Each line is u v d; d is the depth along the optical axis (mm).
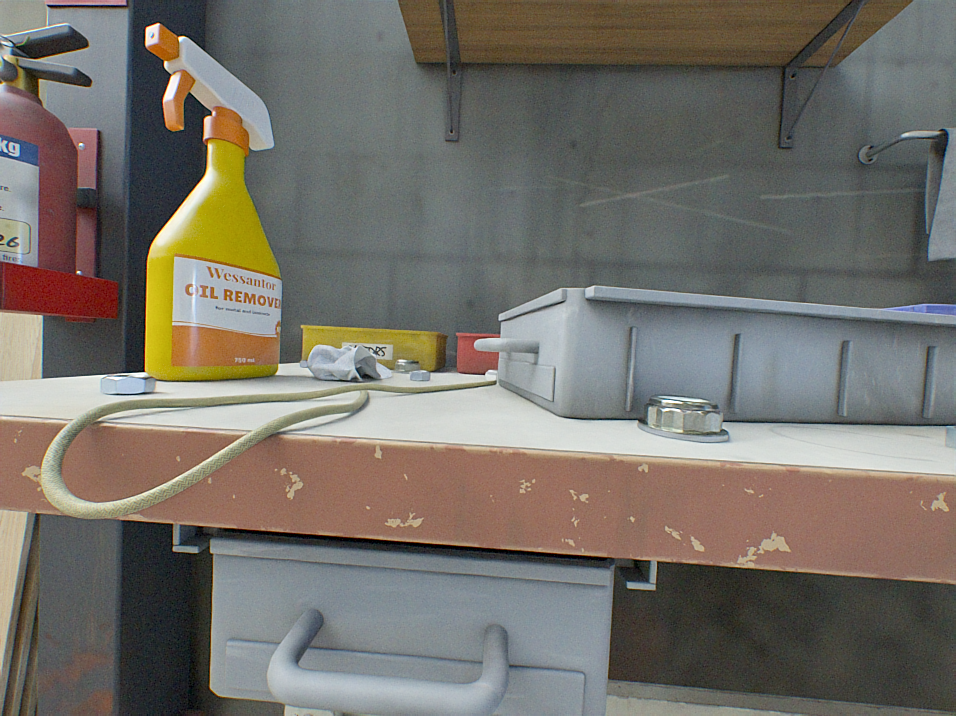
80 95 589
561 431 171
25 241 487
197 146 718
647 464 134
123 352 598
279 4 718
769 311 213
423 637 152
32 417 149
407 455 138
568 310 202
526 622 150
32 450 146
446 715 117
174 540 157
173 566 713
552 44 648
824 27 590
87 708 617
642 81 687
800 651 700
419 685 122
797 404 225
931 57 660
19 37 496
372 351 519
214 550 153
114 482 145
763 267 685
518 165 703
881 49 664
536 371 241
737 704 479
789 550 132
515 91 699
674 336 210
